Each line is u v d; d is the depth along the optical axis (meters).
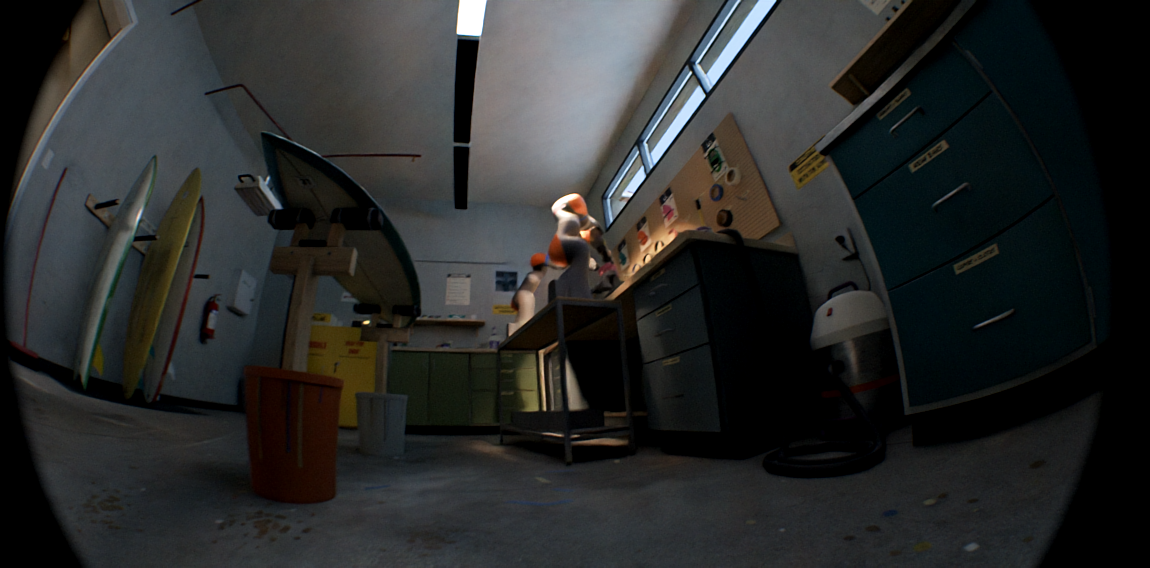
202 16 1.036
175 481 0.337
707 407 1.100
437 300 4.014
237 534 0.284
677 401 1.287
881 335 0.767
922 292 0.475
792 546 0.321
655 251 2.704
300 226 0.867
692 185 2.293
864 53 0.729
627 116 3.300
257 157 2.890
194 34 1.096
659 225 2.759
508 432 3.201
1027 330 0.184
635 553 0.436
